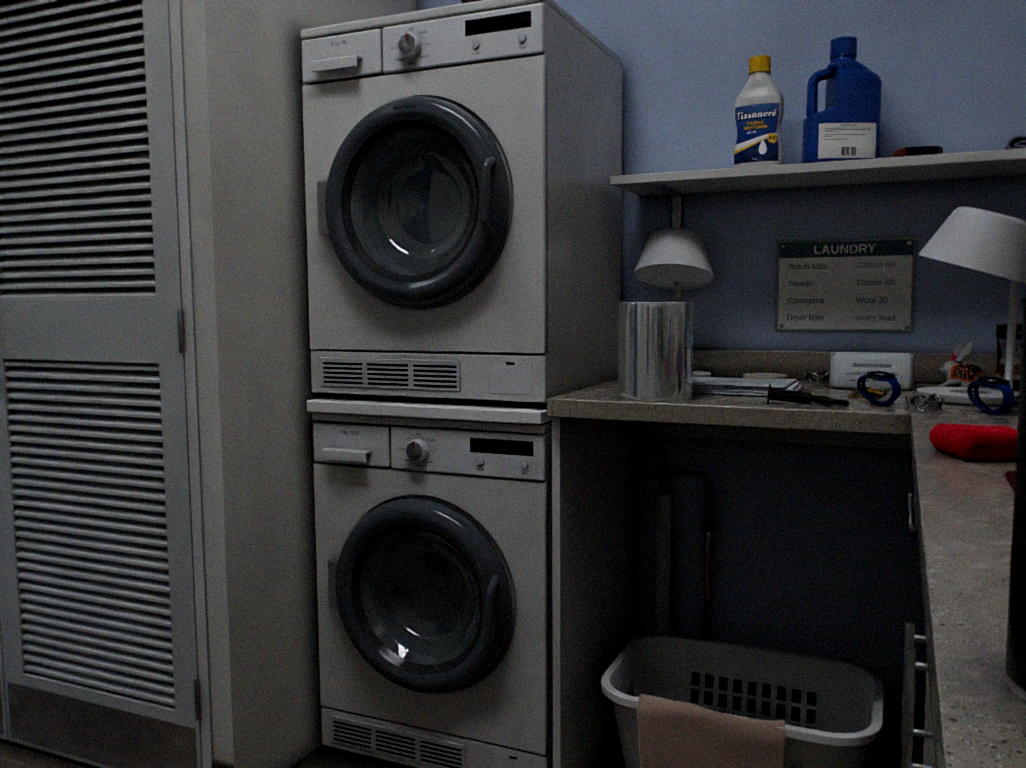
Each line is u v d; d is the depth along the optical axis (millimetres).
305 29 1980
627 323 1730
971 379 1812
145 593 1966
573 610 1919
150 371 1913
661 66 2236
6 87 2014
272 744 2013
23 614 2138
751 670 2090
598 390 1926
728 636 2301
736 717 1742
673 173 1988
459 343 1894
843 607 2176
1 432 2100
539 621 1877
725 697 2316
